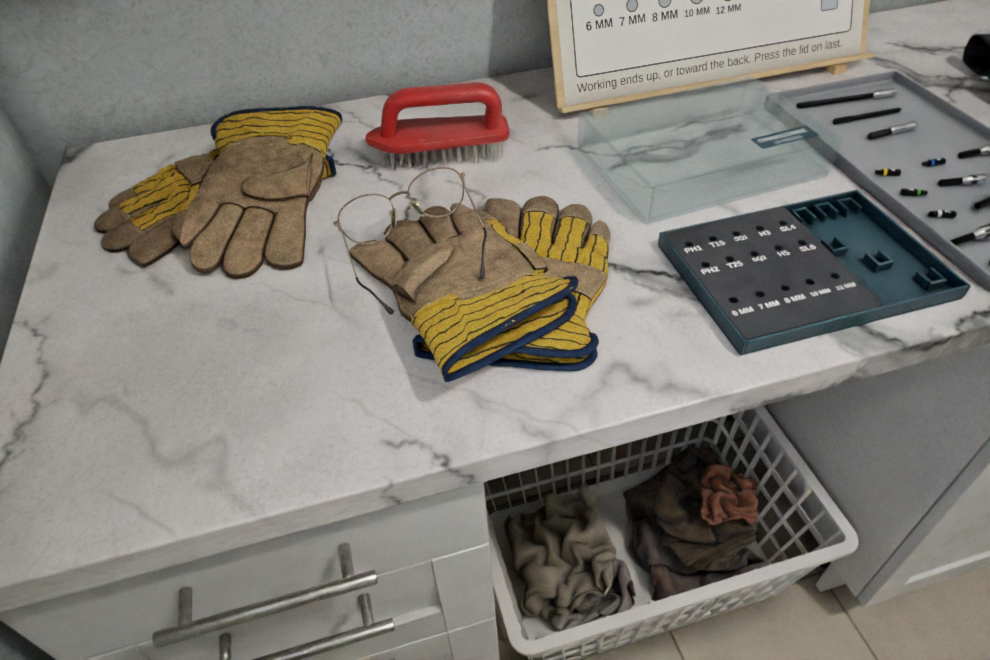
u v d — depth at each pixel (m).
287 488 0.491
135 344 0.599
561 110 0.830
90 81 0.801
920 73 0.897
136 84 0.817
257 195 0.691
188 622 0.525
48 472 0.508
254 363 0.578
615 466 1.542
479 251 0.612
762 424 1.389
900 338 0.570
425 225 0.676
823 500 1.164
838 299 0.582
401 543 0.594
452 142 0.753
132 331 0.611
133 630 0.568
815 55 0.897
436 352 0.519
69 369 0.581
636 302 0.613
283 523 0.488
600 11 0.809
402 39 0.869
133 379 0.570
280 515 0.480
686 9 0.833
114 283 0.658
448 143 0.753
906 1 1.042
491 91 0.737
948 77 0.886
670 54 0.849
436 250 0.605
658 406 0.530
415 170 0.778
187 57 0.812
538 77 0.930
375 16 0.840
